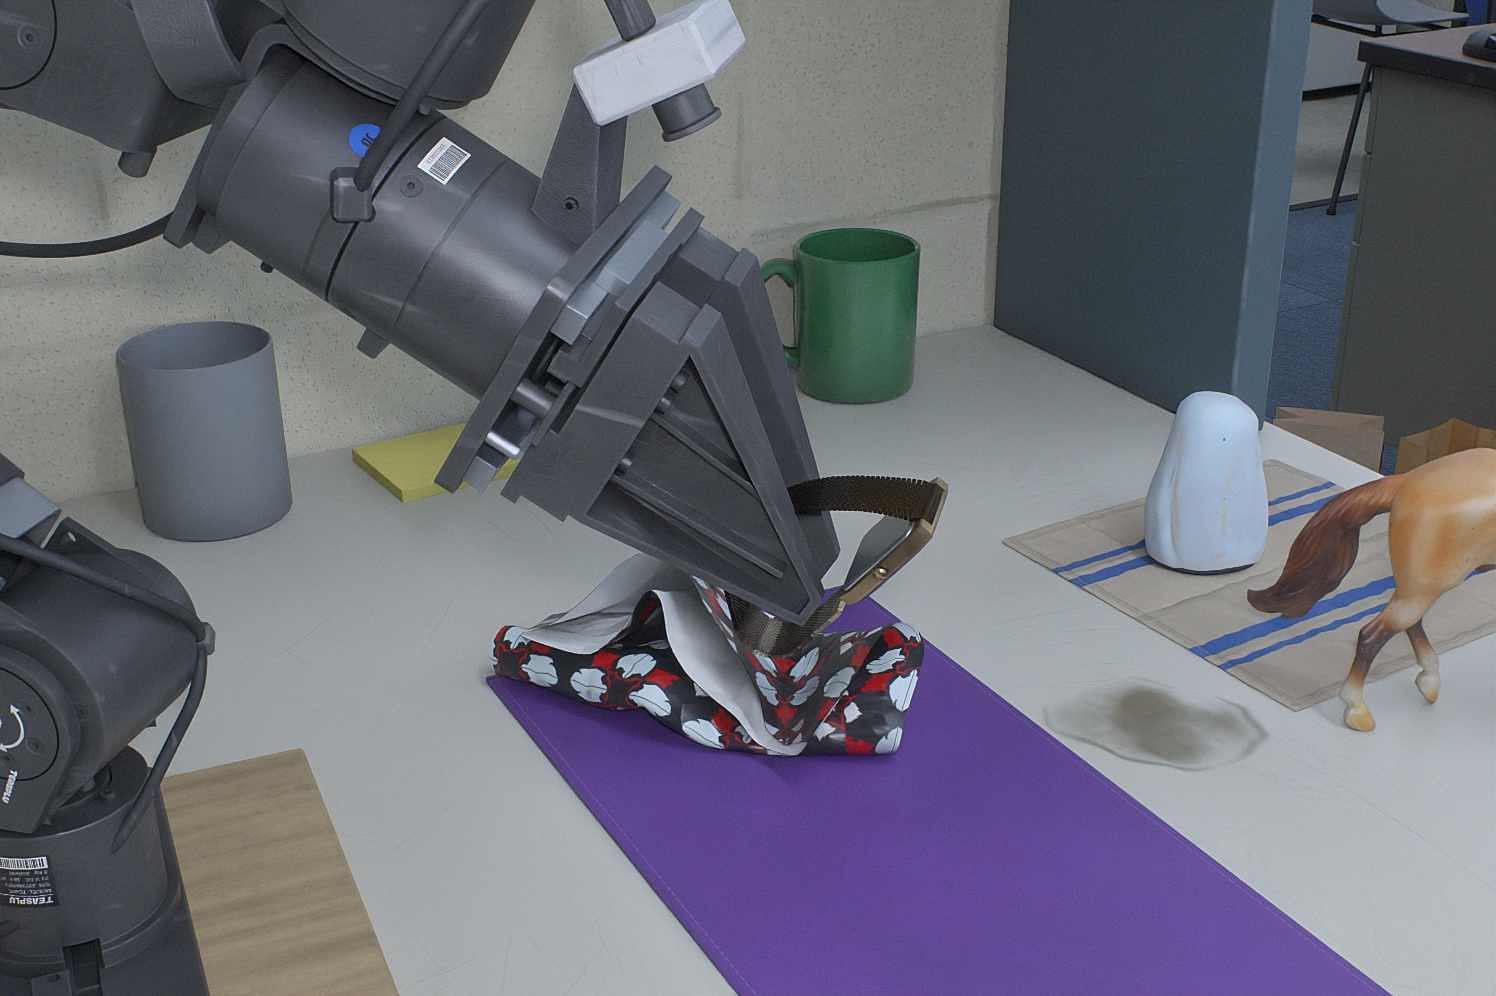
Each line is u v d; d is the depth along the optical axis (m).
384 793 0.753
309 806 0.725
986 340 1.274
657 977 0.644
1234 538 0.920
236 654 0.863
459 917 0.676
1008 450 1.089
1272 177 1.039
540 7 1.065
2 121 0.946
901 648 0.783
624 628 0.794
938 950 0.652
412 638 0.877
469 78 0.466
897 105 1.209
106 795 0.611
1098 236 1.172
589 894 0.688
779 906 0.676
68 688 0.563
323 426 1.094
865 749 0.761
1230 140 1.046
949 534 0.981
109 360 1.018
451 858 0.710
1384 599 0.905
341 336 1.079
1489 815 0.732
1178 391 1.132
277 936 0.649
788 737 0.755
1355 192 4.761
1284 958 0.647
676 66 0.446
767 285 1.211
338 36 0.450
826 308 1.135
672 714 0.773
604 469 0.484
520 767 0.771
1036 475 1.054
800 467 0.522
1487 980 0.639
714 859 0.704
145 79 0.467
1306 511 1.001
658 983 0.641
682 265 0.502
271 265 0.496
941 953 0.651
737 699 0.784
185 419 0.947
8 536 0.563
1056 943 0.655
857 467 1.067
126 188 0.988
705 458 0.494
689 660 0.792
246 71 0.472
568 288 0.447
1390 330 2.777
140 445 0.965
